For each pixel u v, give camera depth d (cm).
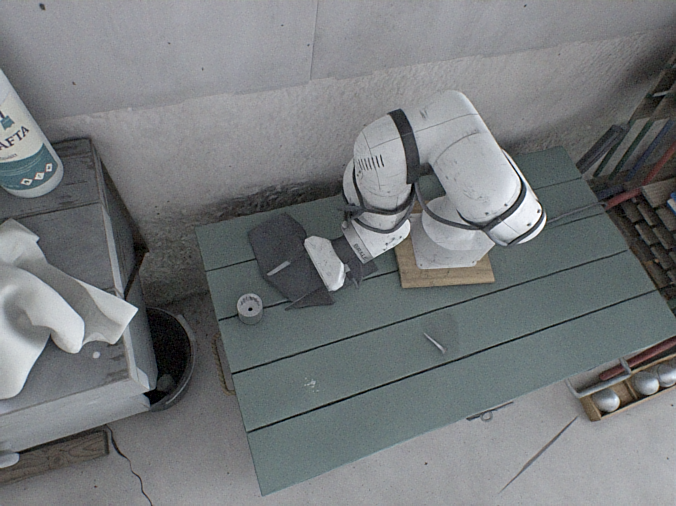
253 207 108.0
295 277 88.9
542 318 93.1
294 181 103.8
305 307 87.2
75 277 61.5
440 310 90.8
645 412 144.8
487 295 93.7
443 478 128.1
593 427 140.4
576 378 146.6
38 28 54.9
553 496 130.0
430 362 85.8
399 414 80.9
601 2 84.7
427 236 88.3
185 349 125.7
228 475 121.1
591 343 92.2
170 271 121.3
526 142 125.3
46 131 68.8
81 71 61.8
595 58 100.6
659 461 138.6
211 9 60.2
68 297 60.0
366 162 55.7
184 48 64.0
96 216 65.8
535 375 87.6
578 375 147.1
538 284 96.5
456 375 85.4
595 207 107.9
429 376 84.6
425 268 92.9
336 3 65.9
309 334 85.0
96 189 67.6
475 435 134.5
